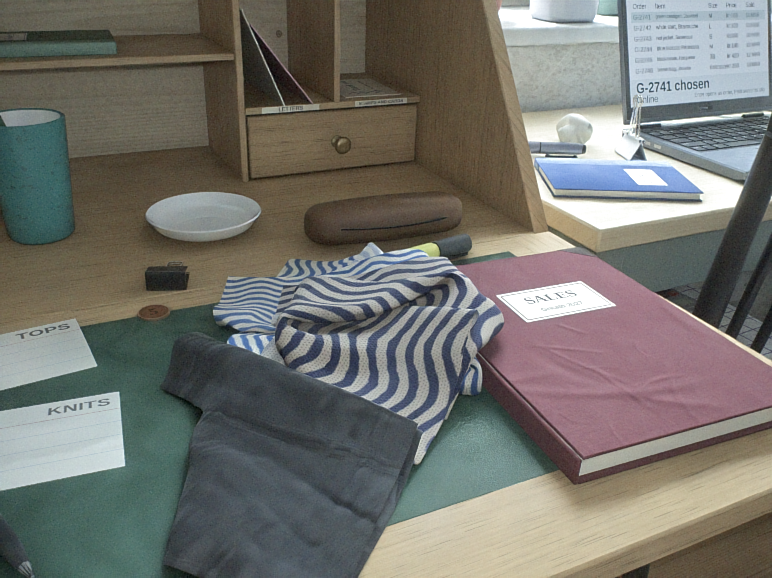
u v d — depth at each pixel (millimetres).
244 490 370
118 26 882
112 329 539
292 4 935
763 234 907
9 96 863
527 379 462
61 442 421
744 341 1117
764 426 454
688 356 493
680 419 429
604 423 423
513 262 623
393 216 680
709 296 766
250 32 785
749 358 493
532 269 611
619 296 571
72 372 487
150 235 702
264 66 812
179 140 971
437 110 875
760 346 873
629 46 1033
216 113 917
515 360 482
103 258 651
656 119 1070
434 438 436
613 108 1253
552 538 368
